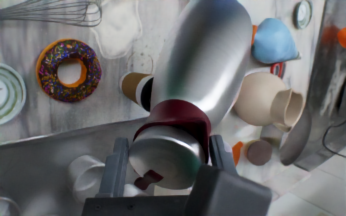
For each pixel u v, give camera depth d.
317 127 1.273
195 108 0.281
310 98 1.144
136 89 0.509
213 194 0.100
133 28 0.558
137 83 0.510
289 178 1.119
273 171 1.119
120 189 0.217
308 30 0.985
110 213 0.179
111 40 0.536
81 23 0.493
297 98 0.736
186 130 0.267
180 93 0.289
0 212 0.487
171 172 0.262
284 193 1.045
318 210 0.994
